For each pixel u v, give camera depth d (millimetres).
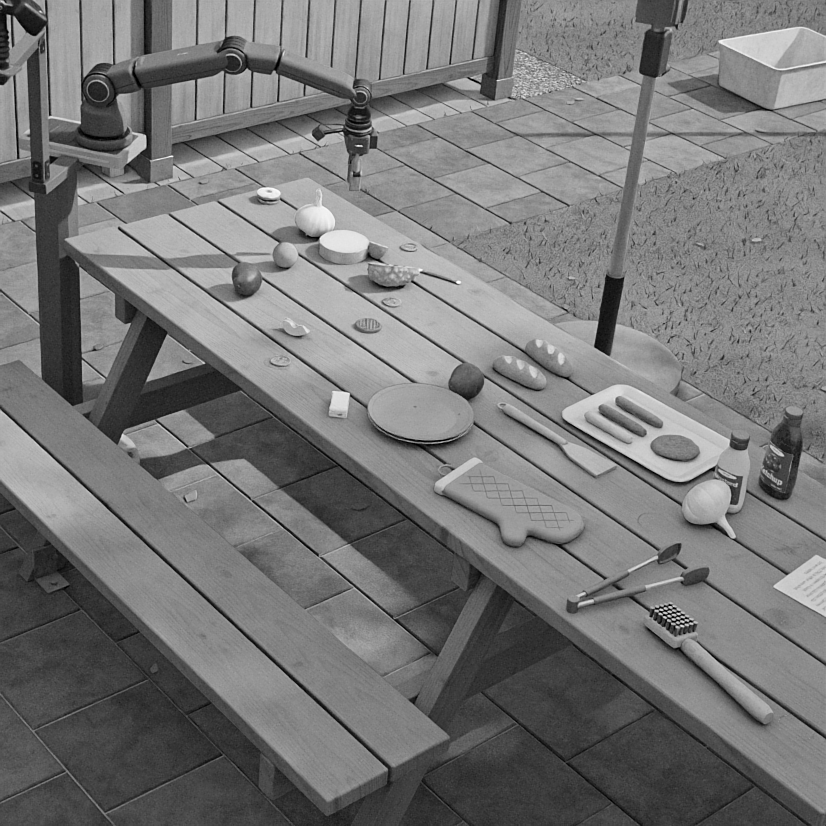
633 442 3370
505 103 6973
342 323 3704
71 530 3459
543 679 3850
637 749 3674
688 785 3591
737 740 2642
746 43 7379
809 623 2916
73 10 5494
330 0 6193
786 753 2626
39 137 3621
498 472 3203
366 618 3989
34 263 5398
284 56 3683
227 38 3697
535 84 7202
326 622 3963
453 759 3609
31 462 3659
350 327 3692
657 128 6869
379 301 3807
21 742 3537
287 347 3595
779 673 2792
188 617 3250
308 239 4051
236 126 6173
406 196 6089
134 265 3860
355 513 4354
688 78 7416
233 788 3474
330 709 3062
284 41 6141
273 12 6044
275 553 4176
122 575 3345
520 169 6384
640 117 4597
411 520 4353
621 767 3622
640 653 2807
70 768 3485
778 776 2580
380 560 4190
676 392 4986
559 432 3388
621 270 4860
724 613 2920
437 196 6111
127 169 6085
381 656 3874
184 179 6055
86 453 3707
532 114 6890
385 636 3937
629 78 7353
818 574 3038
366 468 3221
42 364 4203
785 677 2784
